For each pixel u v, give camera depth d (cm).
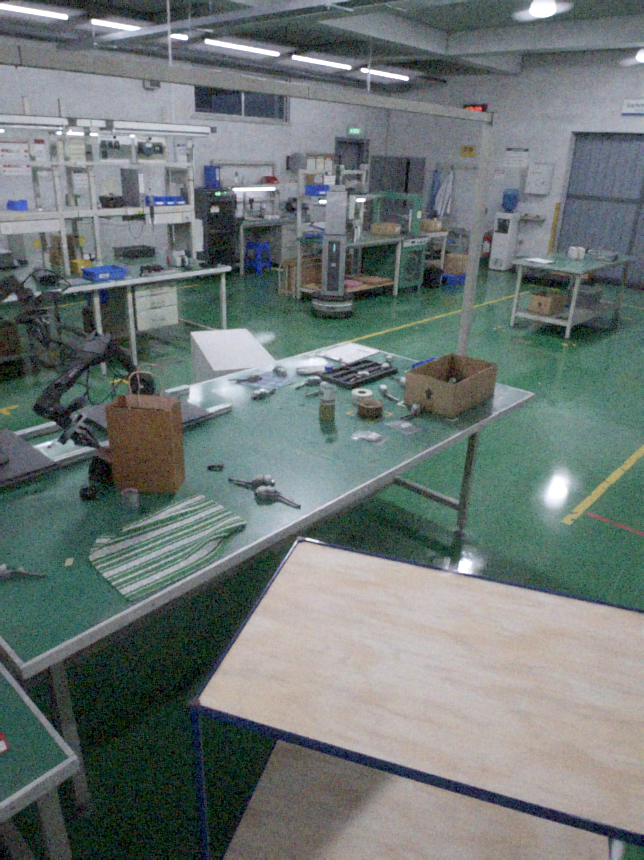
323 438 237.6
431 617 142.6
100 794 187.1
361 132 1170.2
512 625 141.0
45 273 511.7
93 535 173.1
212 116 928.9
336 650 132.0
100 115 804.1
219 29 743.3
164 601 152.8
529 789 103.7
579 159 1025.3
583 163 1023.8
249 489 199.9
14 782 104.6
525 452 420.4
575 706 120.2
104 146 505.6
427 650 132.9
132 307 522.5
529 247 1096.8
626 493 372.5
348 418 256.4
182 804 185.3
